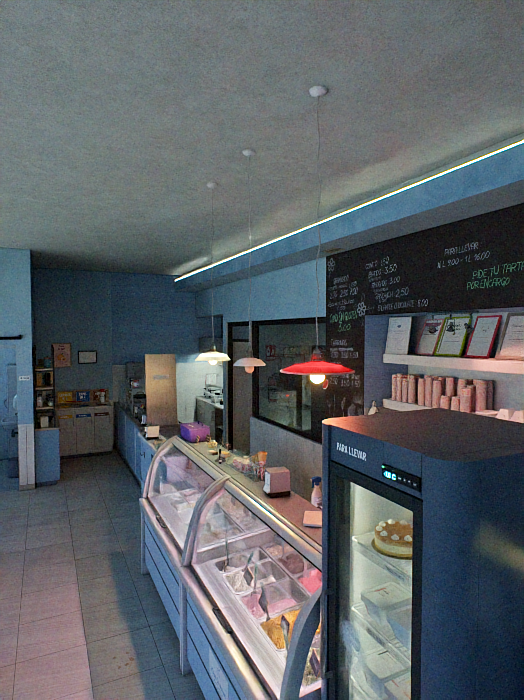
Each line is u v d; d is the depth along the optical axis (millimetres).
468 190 2897
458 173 2964
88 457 8273
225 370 8074
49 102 2346
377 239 4217
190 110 2432
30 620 3582
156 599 3863
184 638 3001
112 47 1895
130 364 8904
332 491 1684
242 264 6187
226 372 8050
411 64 2017
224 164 3212
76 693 2856
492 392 3848
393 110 2434
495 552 1262
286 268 5989
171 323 9358
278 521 2417
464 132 2702
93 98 2307
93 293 8683
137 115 2487
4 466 7718
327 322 5148
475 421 1748
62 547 4802
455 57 1966
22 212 4486
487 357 3761
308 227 4647
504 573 1281
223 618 2426
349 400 4803
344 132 2701
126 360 8994
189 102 2347
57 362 8444
